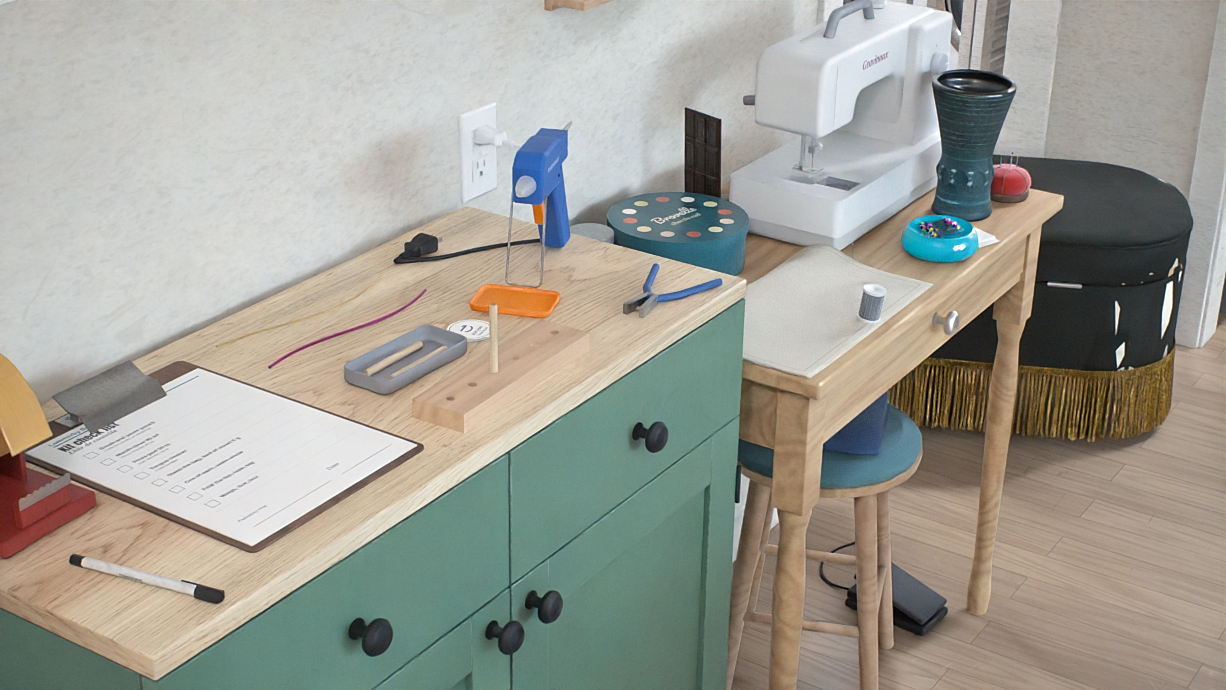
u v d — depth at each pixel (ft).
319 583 5.017
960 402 12.453
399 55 6.925
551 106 7.875
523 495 5.807
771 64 8.214
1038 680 9.544
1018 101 13.385
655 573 6.788
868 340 7.542
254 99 6.323
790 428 7.399
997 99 8.485
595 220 8.411
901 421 8.953
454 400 5.678
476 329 6.291
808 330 7.606
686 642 7.164
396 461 5.433
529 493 5.835
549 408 5.809
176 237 6.171
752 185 8.446
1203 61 12.578
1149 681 9.553
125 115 5.844
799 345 7.469
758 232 8.529
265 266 6.584
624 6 8.167
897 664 9.653
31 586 4.805
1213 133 12.667
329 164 6.741
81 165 5.741
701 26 8.787
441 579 5.527
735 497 7.144
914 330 8.108
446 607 5.590
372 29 6.756
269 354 6.107
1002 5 14.501
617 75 8.260
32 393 4.968
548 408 5.804
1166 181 13.023
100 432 5.558
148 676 4.560
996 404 9.541
